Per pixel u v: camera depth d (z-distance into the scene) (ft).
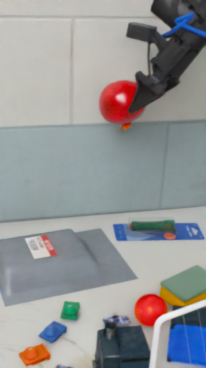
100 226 3.753
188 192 4.029
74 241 3.277
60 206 3.811
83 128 3.575
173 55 2.866
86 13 3.230
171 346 2.527
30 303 2.925
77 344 2.642
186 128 3.769
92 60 3.374
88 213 3.897
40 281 3.032
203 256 3.445
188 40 2.808
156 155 3.811
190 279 3.003
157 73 2.822
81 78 3.411
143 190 3.922
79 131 3.578
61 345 2.631
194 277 3.023
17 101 3.378
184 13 2.771
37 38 3.228
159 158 3.829
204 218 3.930
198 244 3.582
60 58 3.318
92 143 3.643
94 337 2.694
